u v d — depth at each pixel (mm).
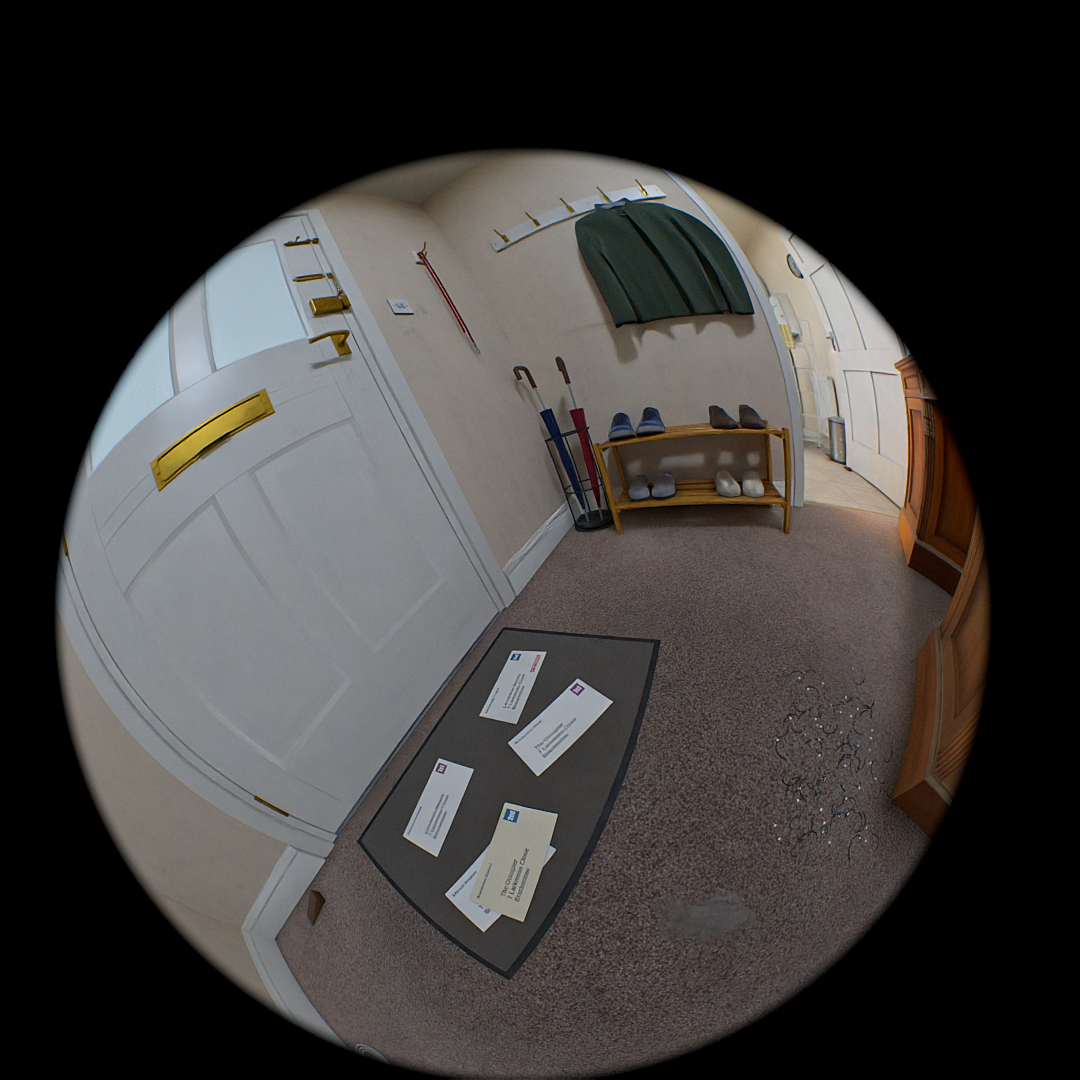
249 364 186
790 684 362
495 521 920
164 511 150
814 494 731
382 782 576
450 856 381
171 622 198
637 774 405
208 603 274
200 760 214
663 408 834
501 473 922
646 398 838
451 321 594
